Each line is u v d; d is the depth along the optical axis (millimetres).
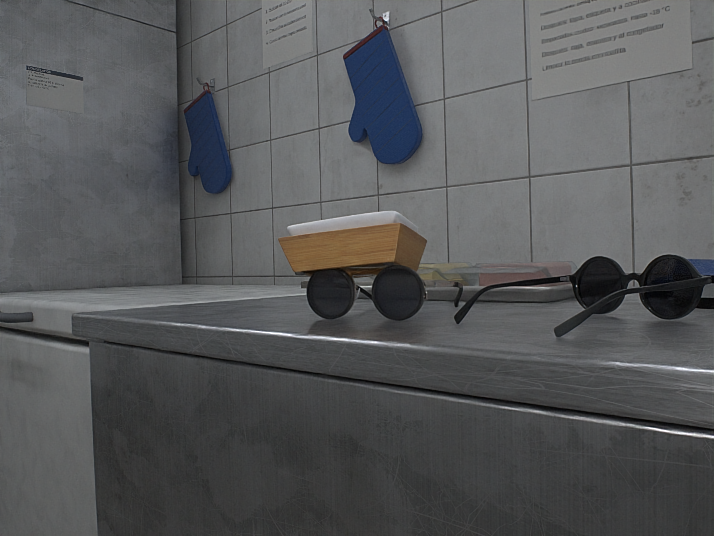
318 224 562
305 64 1627
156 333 597
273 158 1724
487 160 1267
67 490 1001
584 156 1129
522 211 1217
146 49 1875
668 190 1032
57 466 1026
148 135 1879
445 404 394
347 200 1537
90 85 1737
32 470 1107
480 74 1272
